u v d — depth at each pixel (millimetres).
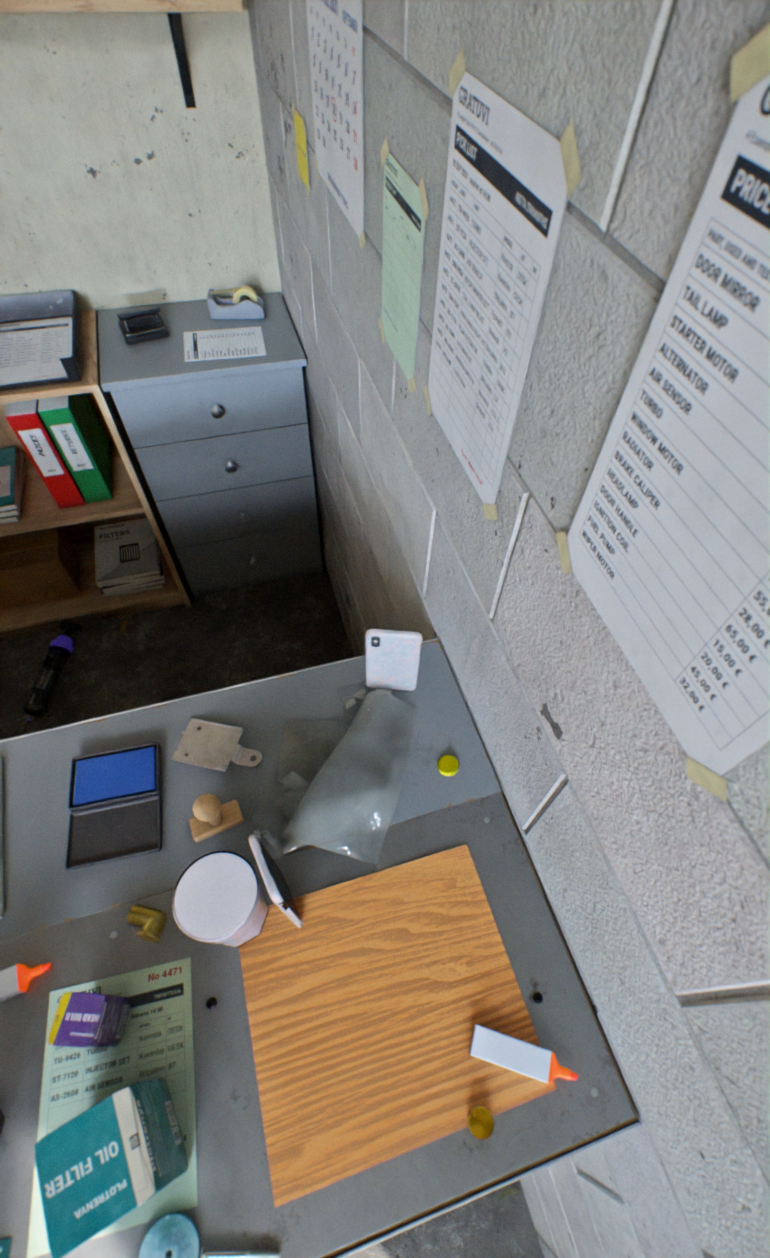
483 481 598
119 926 664
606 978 594
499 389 517
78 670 1993
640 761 441
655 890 463
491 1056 595
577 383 410
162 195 1469
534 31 368
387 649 763
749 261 258
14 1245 517
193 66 1301
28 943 651
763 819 333
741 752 331
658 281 321
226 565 2068
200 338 1561
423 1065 600
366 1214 537
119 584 2034
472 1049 598
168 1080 586
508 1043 602
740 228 259
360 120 710
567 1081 600
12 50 1204
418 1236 1240
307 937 663
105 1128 484
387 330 798
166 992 628
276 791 761
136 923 652
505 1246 1237
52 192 1401
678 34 271
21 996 622
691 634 349
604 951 584
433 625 932
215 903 567
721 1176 465
